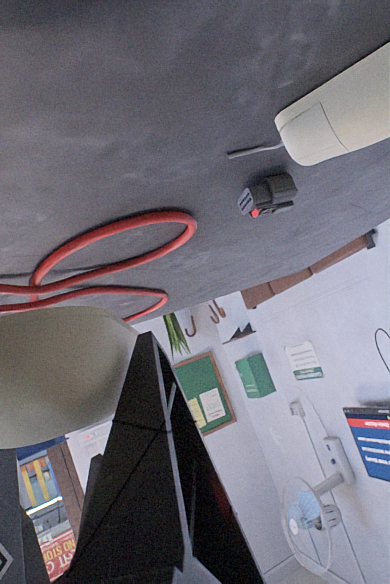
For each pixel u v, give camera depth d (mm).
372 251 1565
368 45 190
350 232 709
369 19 172
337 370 1984
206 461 122
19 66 132
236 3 139
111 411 120
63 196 223
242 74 177
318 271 1770
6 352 93
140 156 212
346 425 2051
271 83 191
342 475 2117
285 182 303
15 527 138
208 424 3008
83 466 2663
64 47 131
